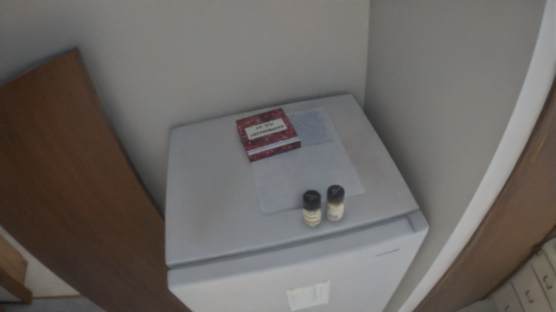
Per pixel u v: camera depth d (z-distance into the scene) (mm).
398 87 983
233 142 1092
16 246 2635
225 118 1185
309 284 889
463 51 602
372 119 1286
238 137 1107
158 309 2080
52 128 858
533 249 1412
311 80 1205
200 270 788
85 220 1227
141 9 848
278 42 1059
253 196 932
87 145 947
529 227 1056
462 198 749
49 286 2327
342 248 803
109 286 1725
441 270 1060
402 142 1055
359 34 1088
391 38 929
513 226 966
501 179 673
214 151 1071
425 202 969
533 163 664
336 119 1132
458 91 669
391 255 869
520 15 394
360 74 1225
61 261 1448
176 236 857
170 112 1171
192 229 870
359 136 1065
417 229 804
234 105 1218
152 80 1052
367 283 998
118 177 1083
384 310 1597
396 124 1070
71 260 1452
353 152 1018
